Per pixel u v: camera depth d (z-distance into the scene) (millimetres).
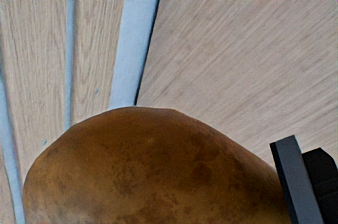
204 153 143
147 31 451
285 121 425
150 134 143
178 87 479
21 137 338
